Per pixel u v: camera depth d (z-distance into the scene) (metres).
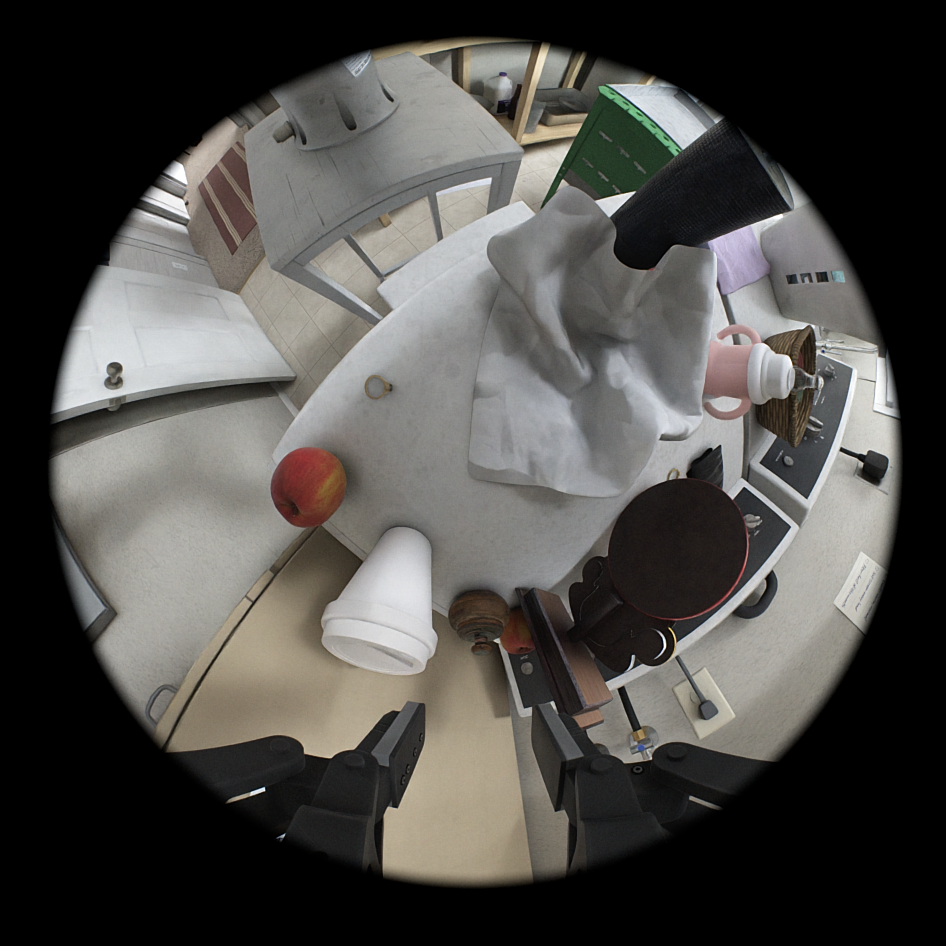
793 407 0.118
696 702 0.126
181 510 0.292
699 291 0.069
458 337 0.150
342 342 0.907
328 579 0.257
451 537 0.220
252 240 0.531
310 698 0.118
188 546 0.274
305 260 0.152
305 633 0.174
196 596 0.231
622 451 0.129
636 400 0.116
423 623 0.117
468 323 0.146
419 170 0.101
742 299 0.134
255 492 0.584
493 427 0.162
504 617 0.222
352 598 0.114
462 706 0.254
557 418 0.154
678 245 0.056
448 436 0.179
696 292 0.071
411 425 0.174
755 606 0.154
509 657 0.344
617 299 0.090
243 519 0.491
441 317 0.143
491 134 0.078
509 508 0.209
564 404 0.157
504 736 0.240
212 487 0.424
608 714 0.213
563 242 0.078
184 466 0.342
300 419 0.164
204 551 0.316
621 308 0.096
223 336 0.515
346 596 0.117
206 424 0.465
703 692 0.131
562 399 0.166
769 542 0.163
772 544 0.157
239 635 0.106
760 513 0.199
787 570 0.140
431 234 0.724
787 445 0.184
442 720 0.208
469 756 0.168
